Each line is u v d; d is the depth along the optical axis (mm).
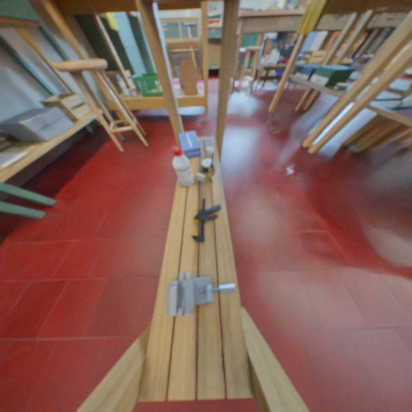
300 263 464
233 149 973
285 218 584
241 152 944
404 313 374
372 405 282
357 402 284
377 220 566
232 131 1171
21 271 471
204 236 329
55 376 317
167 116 1461
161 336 229
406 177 733
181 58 3109
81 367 325
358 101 619
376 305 387
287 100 1738
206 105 1170
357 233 530
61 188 747
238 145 1009
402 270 443
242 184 731
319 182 725
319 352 331
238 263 470
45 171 856
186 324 238
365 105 611
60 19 733
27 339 359
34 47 822
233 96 1937
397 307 382
